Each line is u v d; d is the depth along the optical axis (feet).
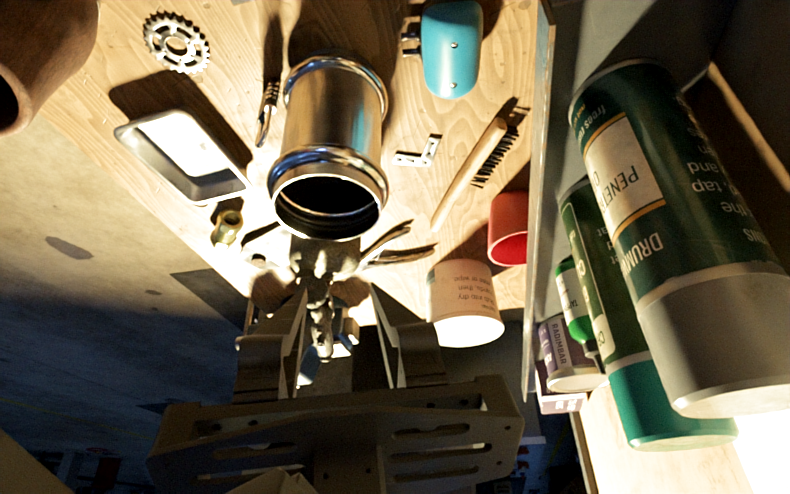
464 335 3.060
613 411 2.141
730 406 0.670
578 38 0.885
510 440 0.627
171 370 13.491
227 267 3.072
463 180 2.258
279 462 0.582
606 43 0.895
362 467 0.560
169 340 11.514
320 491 0.533
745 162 0.876
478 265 3.046
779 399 0.641
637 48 0.906
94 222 7.260
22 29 1.194
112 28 1.636
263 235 2.693
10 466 0.190
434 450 9.762
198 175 2.285
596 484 2.797
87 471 30.832
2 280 8.744
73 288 9.085
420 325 0.711
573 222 1.228
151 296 9.461
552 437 24.431
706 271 0.663
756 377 0.578
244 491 0.250
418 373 0.661
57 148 5.898
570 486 23.787
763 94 0.798
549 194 1.289
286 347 0.704
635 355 0.974
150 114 1.931
